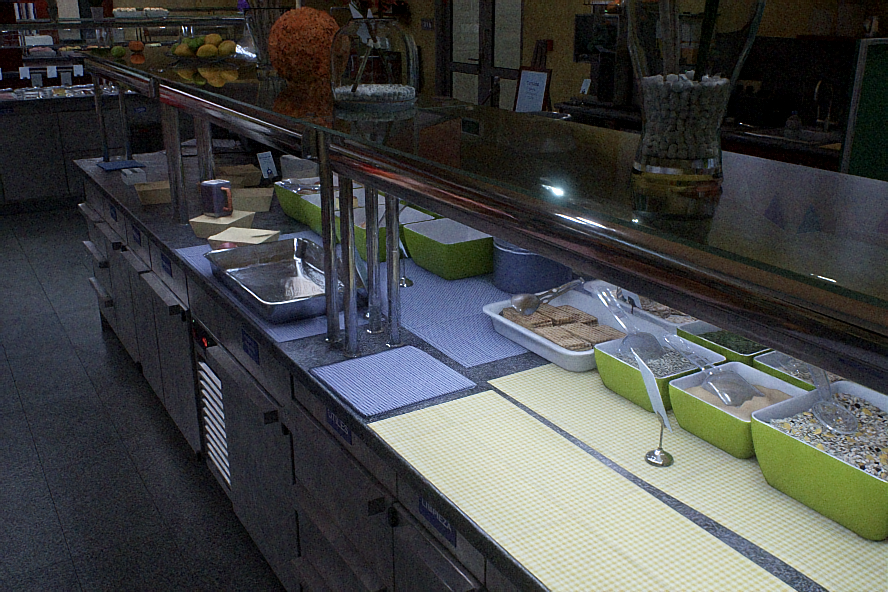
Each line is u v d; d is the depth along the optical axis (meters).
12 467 3.229
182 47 3.210
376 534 1.741
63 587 2.577
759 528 1.318
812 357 0.844
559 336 1.905
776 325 0.874
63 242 6.126
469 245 2.411
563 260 1.156
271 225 3.038
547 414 1.674
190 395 2.978
